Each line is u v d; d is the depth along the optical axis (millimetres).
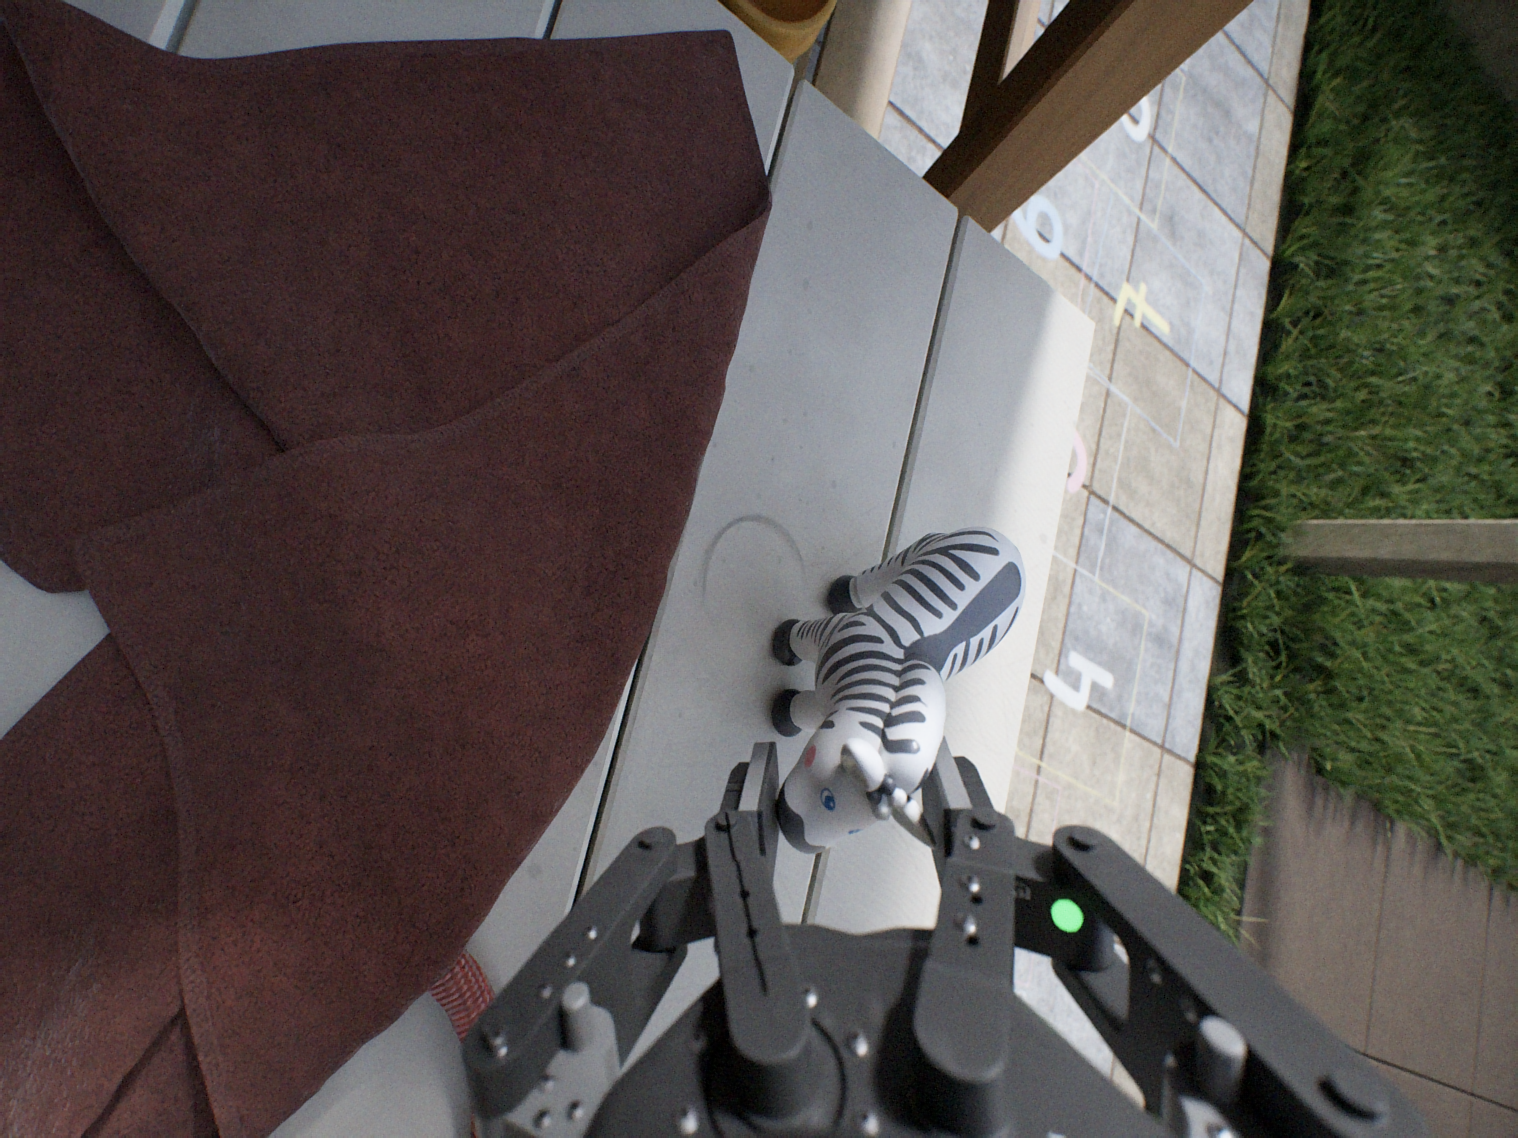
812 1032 88
